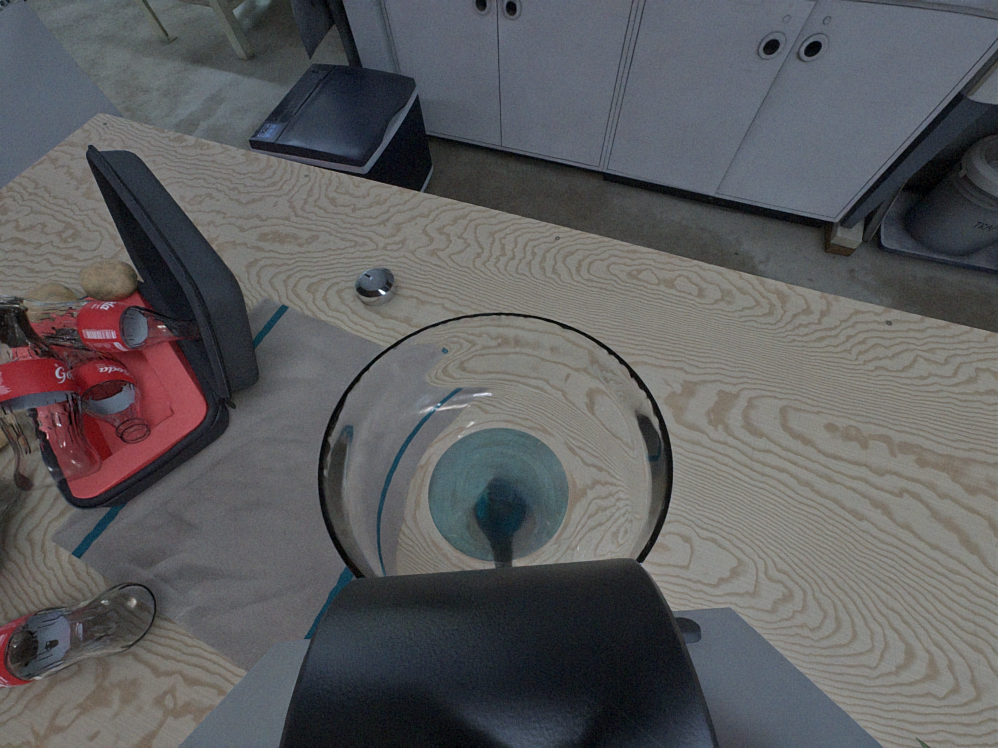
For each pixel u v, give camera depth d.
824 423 0.432
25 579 0.400
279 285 0.543
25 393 0.359
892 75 1.197
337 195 0.612
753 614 0.361
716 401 0.448
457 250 0.555
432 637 0.055
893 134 1.309
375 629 0.056
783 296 0.503
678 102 1.434
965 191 1.473
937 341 0.468
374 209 0.596
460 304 0.517
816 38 1.180
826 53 1.204
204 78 2.392
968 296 1.546
